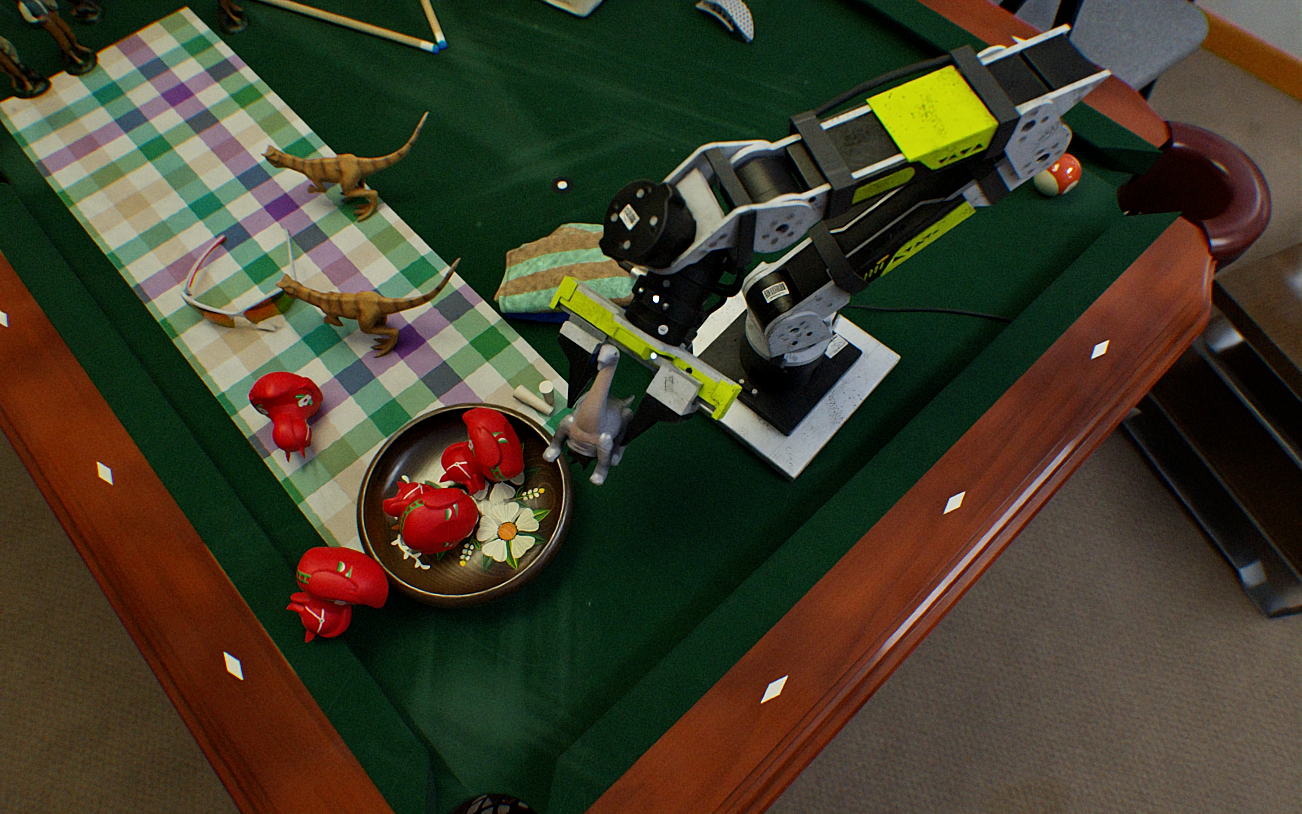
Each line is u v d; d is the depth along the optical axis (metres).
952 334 0.918
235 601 0.749
